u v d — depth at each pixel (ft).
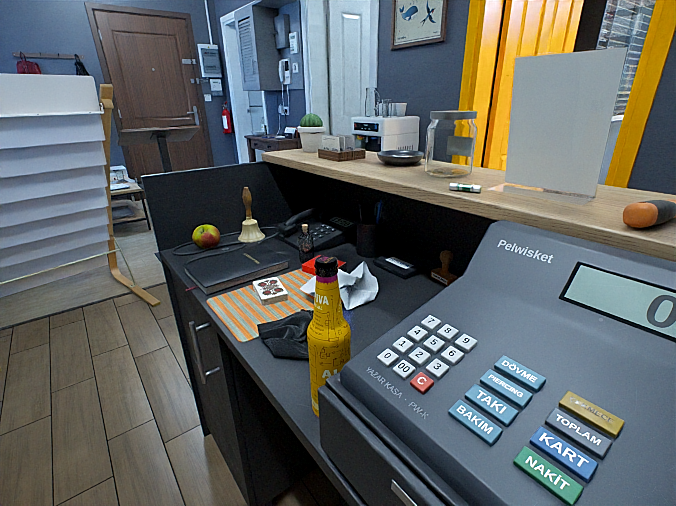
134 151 14.488
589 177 1.840
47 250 6.737
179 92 14.816
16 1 11.298
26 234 6.216
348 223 3.543
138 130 7.659
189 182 3.367
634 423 0.927
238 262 2.932
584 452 0.890
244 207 3.782
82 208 6.550
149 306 7.244
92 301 7.468
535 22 7.067
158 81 14.253
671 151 4.826
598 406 0.981
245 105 15.767
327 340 1.378
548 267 1.376
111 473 3.989
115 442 4.352
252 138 12.506
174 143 15.292
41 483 3.899
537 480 0.849
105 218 7.101
